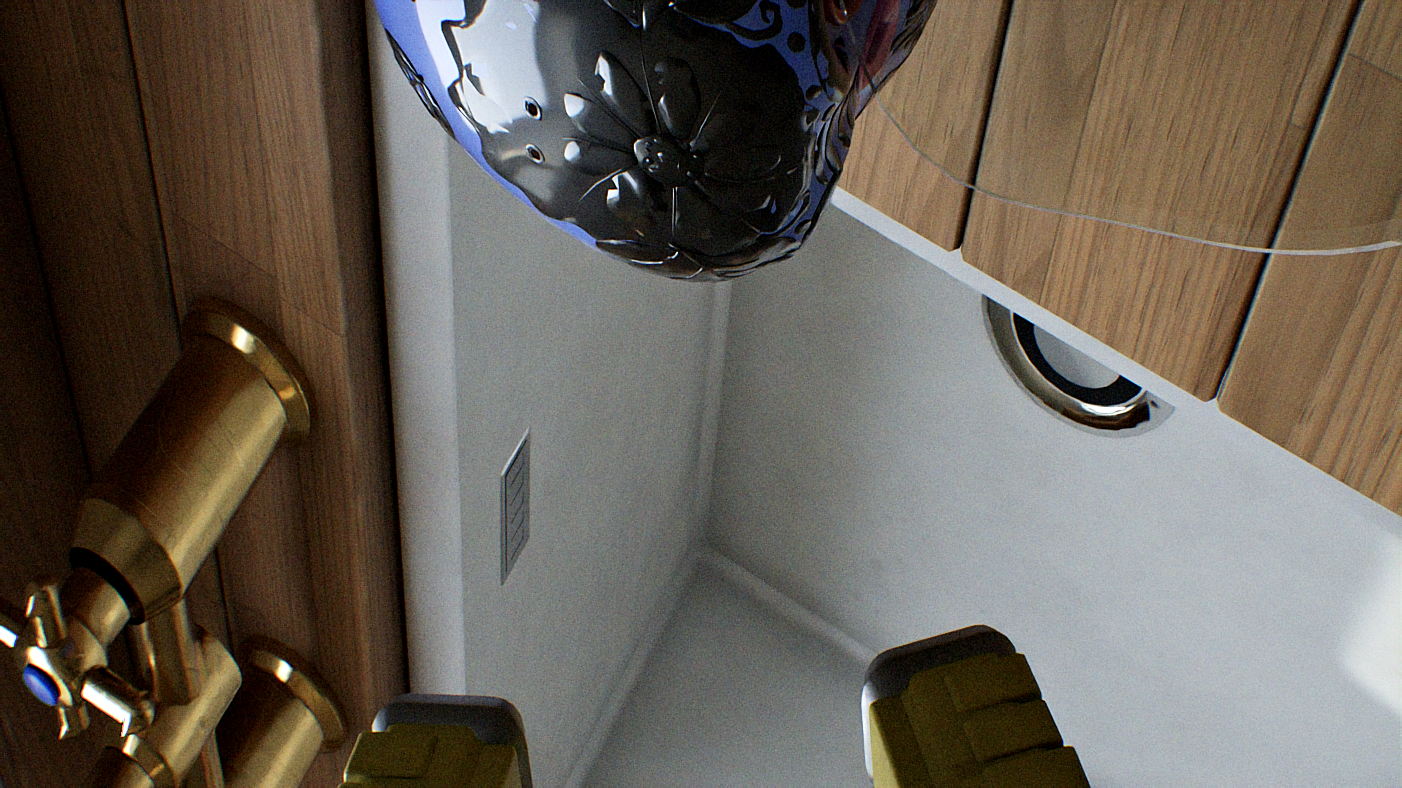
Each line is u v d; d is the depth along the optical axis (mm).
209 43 670
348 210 699
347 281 718
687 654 1150
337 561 834
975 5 501
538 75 402
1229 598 978
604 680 1103
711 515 1154
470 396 774
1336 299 498
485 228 729
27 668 711
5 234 778
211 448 740
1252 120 480
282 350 755
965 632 271
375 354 762
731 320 1044
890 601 1116
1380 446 519
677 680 1143
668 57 391
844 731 1137
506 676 940
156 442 736
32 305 811
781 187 411
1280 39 463
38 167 769
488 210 726
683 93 394
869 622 1137
